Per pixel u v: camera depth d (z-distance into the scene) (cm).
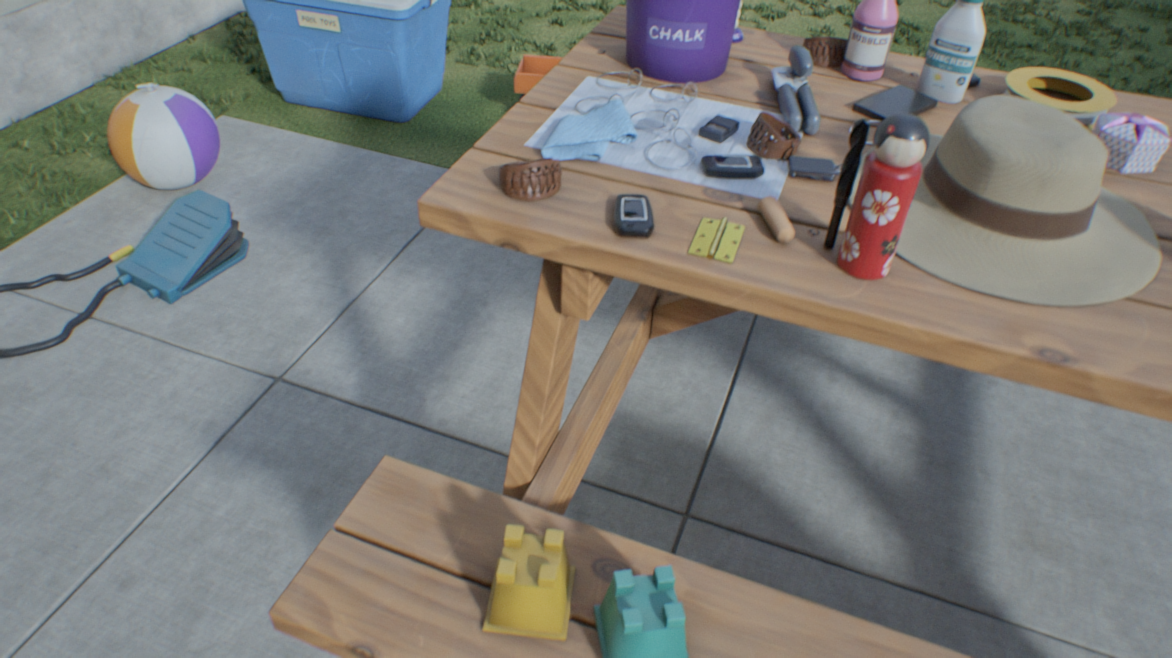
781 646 88.6
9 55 255.4
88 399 172.5
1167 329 83.9
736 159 104.9
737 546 150.2
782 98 117.1
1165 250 94.9
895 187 81.3
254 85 290.0
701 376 184.1
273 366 181.9
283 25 256.9
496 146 108.3
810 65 119.2
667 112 111.5
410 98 267.3
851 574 146.5
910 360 190.4
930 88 123.5
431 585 92.9
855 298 86.1
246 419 169.8
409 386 178.7
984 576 147.0
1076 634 139.0
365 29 248.3
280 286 203.5
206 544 146.8
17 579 140.3
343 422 170.1
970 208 92.5
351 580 93.0
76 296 197.9
